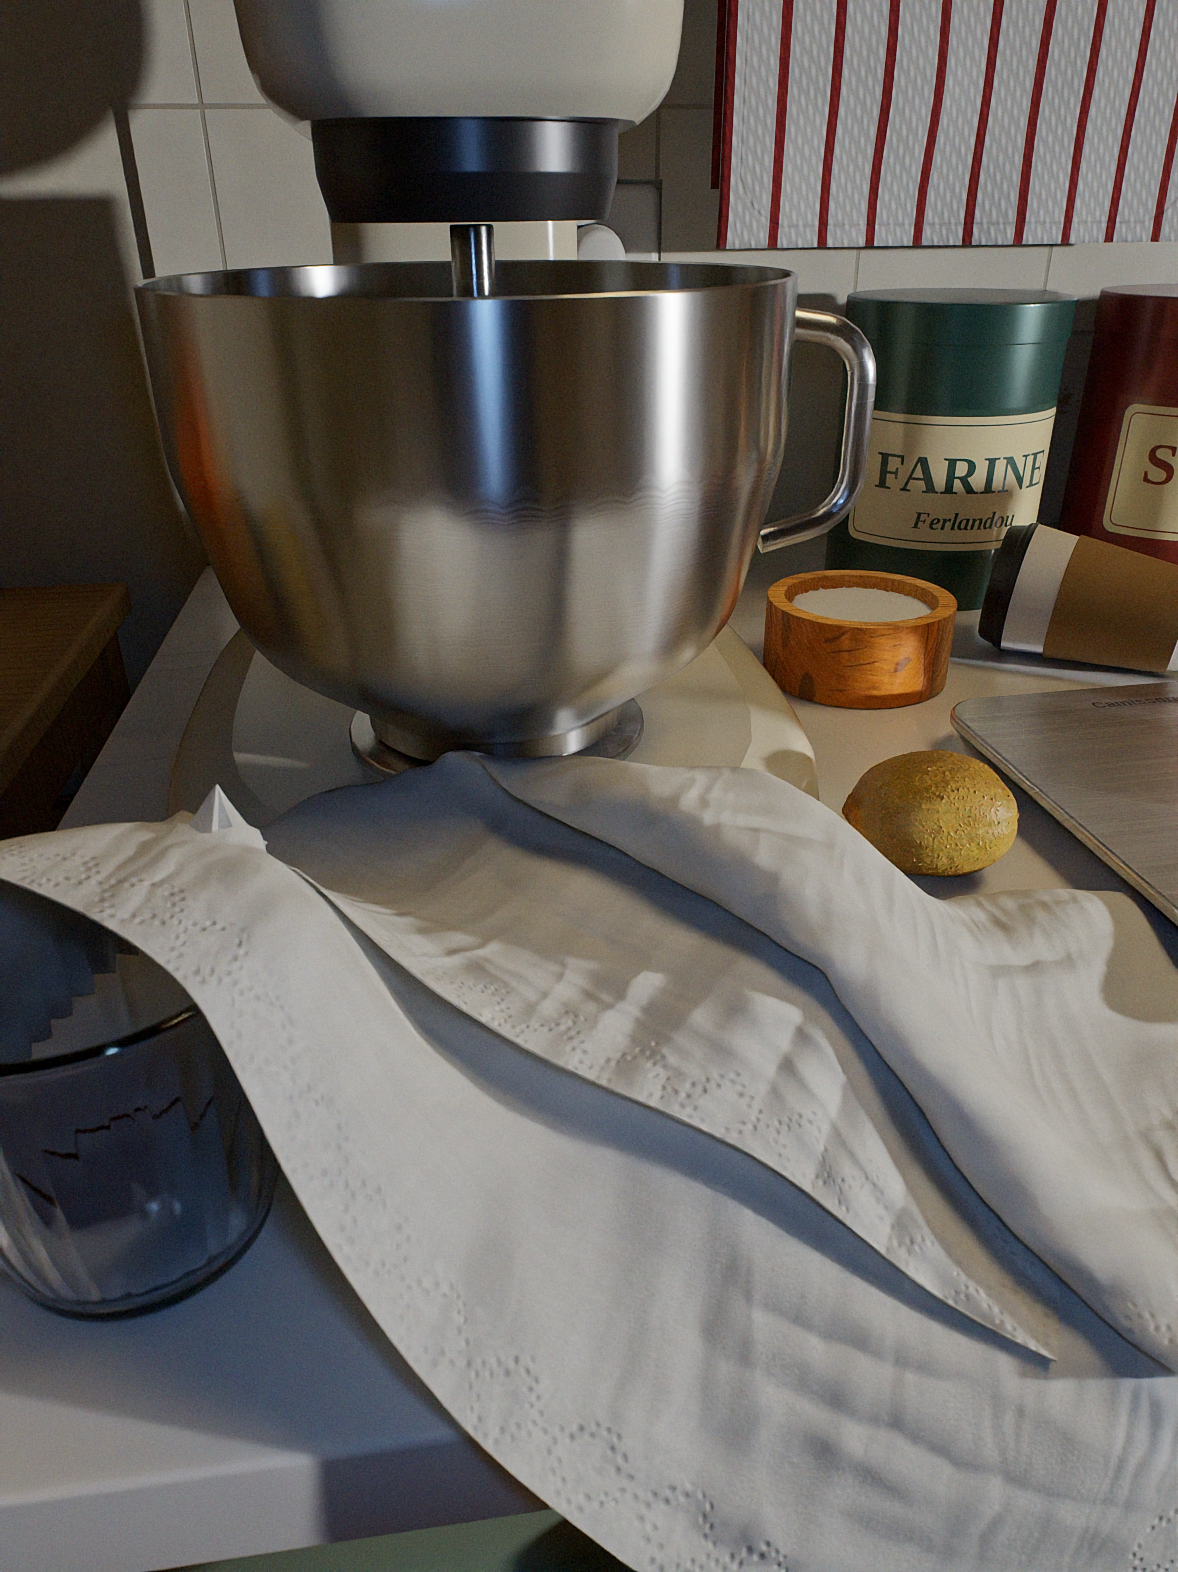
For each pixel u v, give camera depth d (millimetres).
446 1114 231
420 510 281
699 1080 241
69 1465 210
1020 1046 291
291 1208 263
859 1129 246
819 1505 216
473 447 273
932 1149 256
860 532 644
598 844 330
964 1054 253
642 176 666
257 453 287
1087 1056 297
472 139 290
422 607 299
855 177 637
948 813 362
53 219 639
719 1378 220
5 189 629
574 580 299
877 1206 236
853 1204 234
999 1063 276
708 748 400
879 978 257
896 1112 254
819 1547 215
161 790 452
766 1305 227
